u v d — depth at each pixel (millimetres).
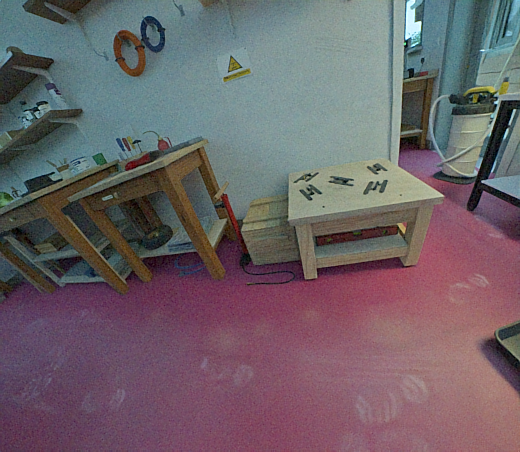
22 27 877
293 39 851
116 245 1174
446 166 1435
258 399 609
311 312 863
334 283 964
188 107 1112
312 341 746
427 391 488
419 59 1926
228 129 1176
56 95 1036
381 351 630
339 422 496
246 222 1125
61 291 1595
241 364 735
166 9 813
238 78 990
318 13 772
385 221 768
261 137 1185
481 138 1141
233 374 706
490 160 879
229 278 1206
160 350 867
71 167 1322
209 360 778
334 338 729
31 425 647
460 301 671
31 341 1104
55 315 1297
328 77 936
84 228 1913
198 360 788
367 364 610
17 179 1613
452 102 1241
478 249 834
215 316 981
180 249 1207
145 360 833
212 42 893
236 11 802
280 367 690
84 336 1045
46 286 1582
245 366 724
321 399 562
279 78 971
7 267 1990
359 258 905
